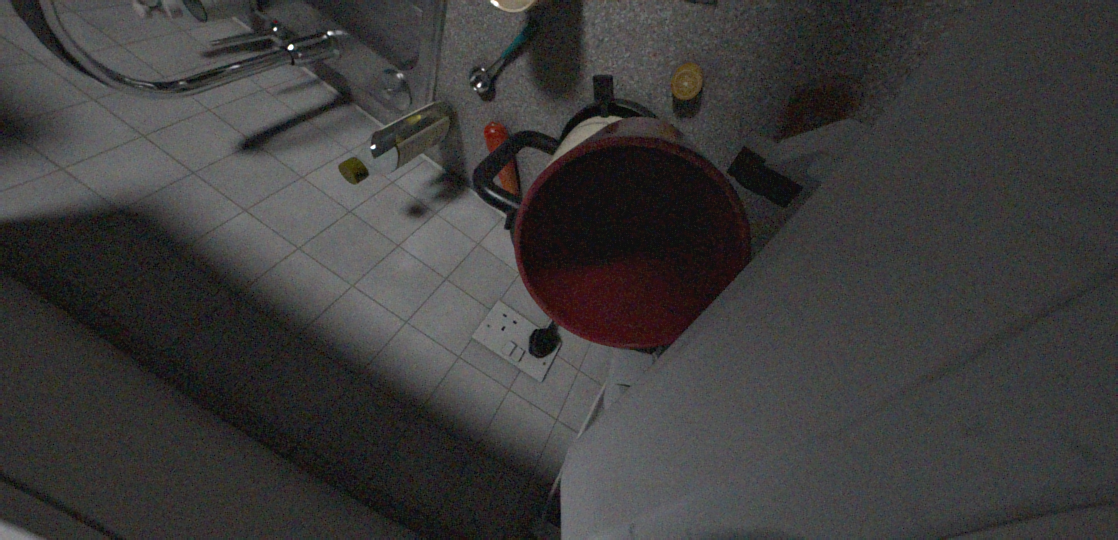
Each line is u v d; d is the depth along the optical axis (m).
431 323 0.486
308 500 0.265
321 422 0.371
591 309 0.139
